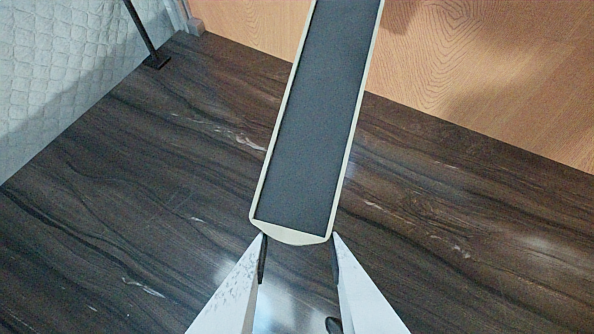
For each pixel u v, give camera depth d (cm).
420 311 58.9
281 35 86.7
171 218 69.1
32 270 64.1
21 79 93.4
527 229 66.3
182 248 65.7
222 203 70.7
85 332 58.2
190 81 89.9
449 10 60.3
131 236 67.2
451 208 69.0
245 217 68.9
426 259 63.6
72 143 79.8
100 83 115.6
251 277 13.7
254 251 15.7
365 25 20.0
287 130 18.3
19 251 66.1
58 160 77.3
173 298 60.8
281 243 65.8
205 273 63.1
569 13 51.7
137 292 61.5
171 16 122.9
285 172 17.7
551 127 68.5
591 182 71.5
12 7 85.9
